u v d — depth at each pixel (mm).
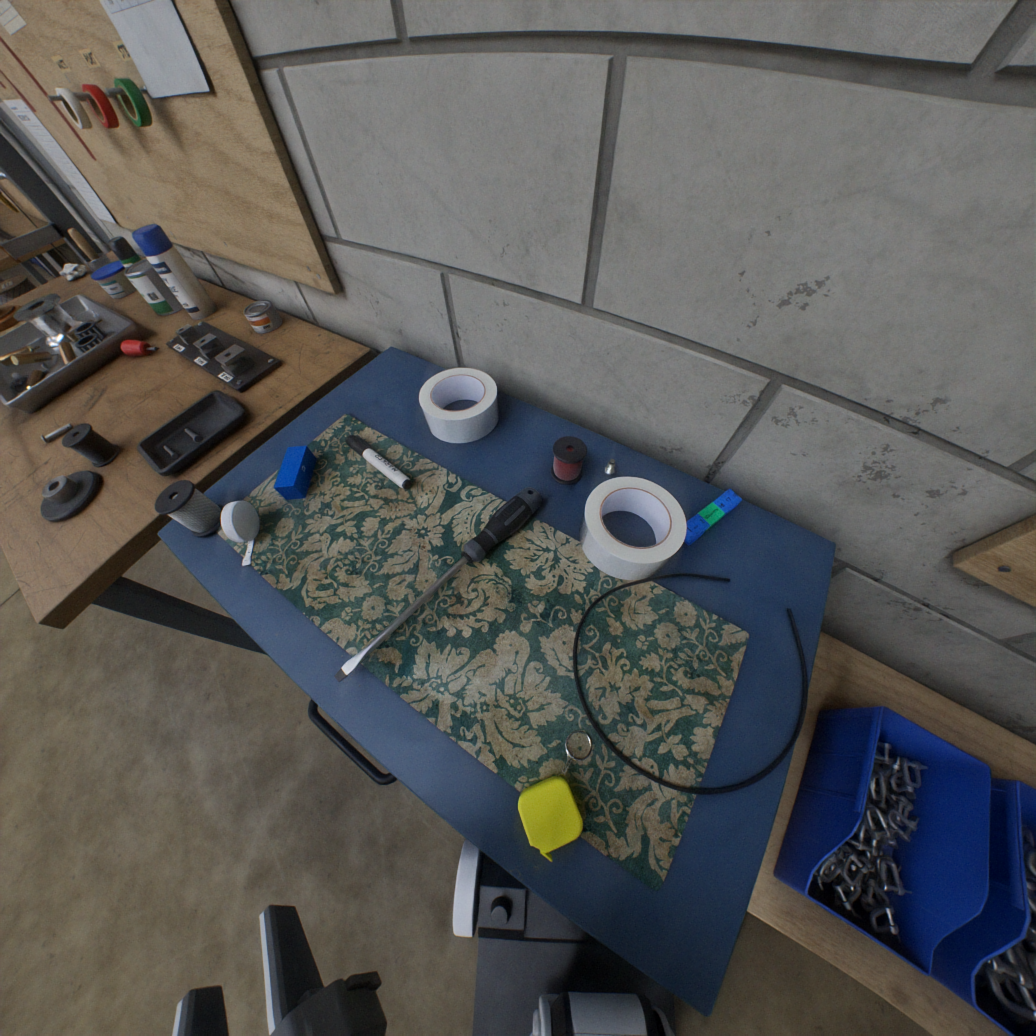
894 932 330
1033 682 401
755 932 808
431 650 360
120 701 1124
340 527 439
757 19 180
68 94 540
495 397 495
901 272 231
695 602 385
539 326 461
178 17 344
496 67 269
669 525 382
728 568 405
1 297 2153
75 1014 717
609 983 670
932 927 314
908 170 192
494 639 365
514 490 468
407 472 484
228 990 747
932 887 335
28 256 1272
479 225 396
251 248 659
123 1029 705
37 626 1261
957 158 176
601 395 491
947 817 362
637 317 380
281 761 1046
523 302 446
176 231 784
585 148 286
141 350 703
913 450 312
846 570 466
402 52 295
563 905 254
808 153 214
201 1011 145
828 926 364
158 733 1075
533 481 476
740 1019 717
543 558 413
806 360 315
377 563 413
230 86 389
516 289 441
